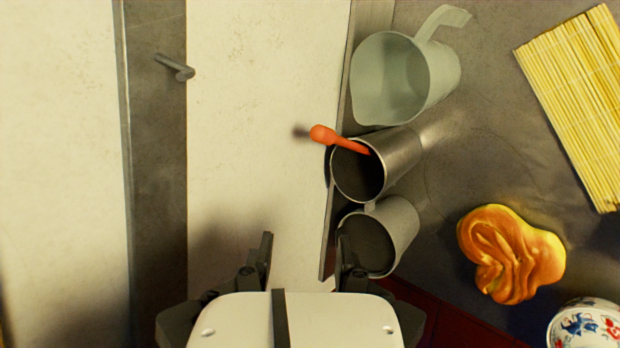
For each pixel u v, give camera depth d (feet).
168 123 1.059
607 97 1.537
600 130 1.568
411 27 1.918
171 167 1.106
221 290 0.712
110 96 0.956
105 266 1.072
